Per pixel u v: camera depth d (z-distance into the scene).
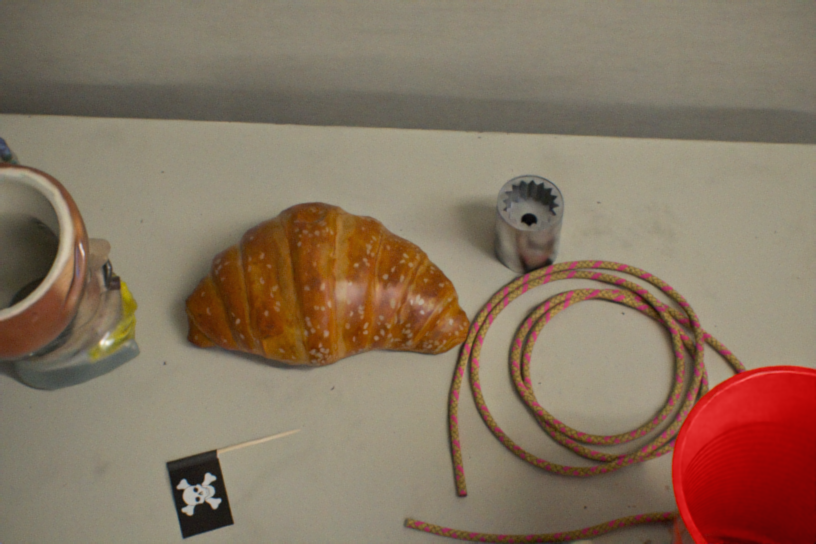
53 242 0.663
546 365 0.682
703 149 0.744
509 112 0.798
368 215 0.729
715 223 0.721
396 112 0.805
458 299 0.702
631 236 0.718
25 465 0.662
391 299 0.662
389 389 0.677
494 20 0.729
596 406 0.670
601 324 0.692
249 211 0.732
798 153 0.741
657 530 0.638
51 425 0.672
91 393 0.680
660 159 0.742
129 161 0.750
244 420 0.671
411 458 0.659
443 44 0.749
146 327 0.698
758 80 0.758
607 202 0.729
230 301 0.661
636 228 0.720
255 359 0.688
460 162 0.744
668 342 0.686
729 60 0.745
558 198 0.682
